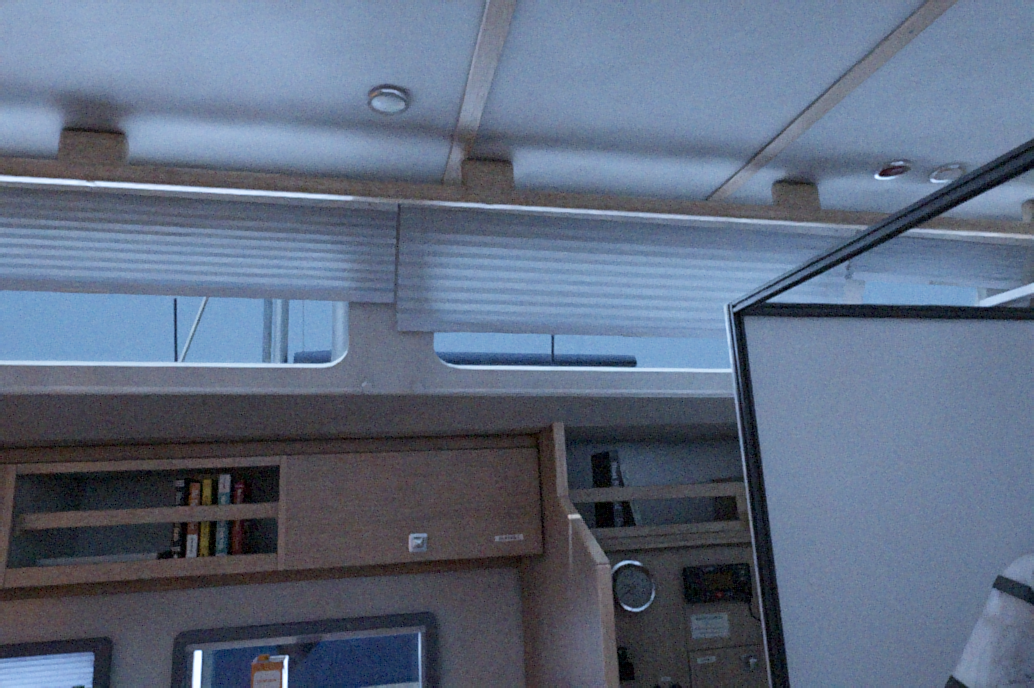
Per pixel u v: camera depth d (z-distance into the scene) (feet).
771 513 3.692
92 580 4.713
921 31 2.906
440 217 4.266
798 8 2.766
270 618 5.700
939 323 4.214
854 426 3.922
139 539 5.895
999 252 5.297
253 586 5.730
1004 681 2.808
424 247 4.280
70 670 5.296
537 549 5.346
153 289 3.927
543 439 5.397
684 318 4.766
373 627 5.731
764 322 3.950
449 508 5.286
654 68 3.111
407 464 5.299
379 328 4.365
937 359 4.150
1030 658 2.820
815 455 3.827
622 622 5.832
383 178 4.028
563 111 3.421
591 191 4.328
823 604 3.638
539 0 2.654
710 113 3.501
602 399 4.842
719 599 5.975
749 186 4.363
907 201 4.711
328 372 4.337
